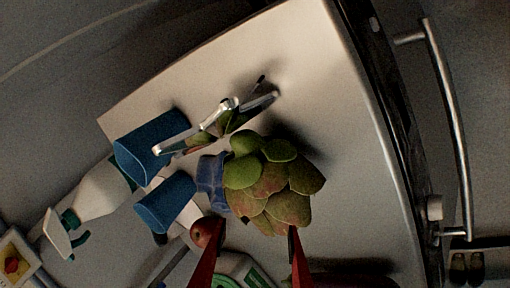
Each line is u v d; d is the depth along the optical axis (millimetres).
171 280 764
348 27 248
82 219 423
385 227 335
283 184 274
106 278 627
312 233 417
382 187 303
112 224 667
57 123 585
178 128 391
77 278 569
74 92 622
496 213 1154
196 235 507
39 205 531
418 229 342
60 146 588
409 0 511
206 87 352
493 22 749
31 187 521
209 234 496
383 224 334
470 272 1221
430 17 299
